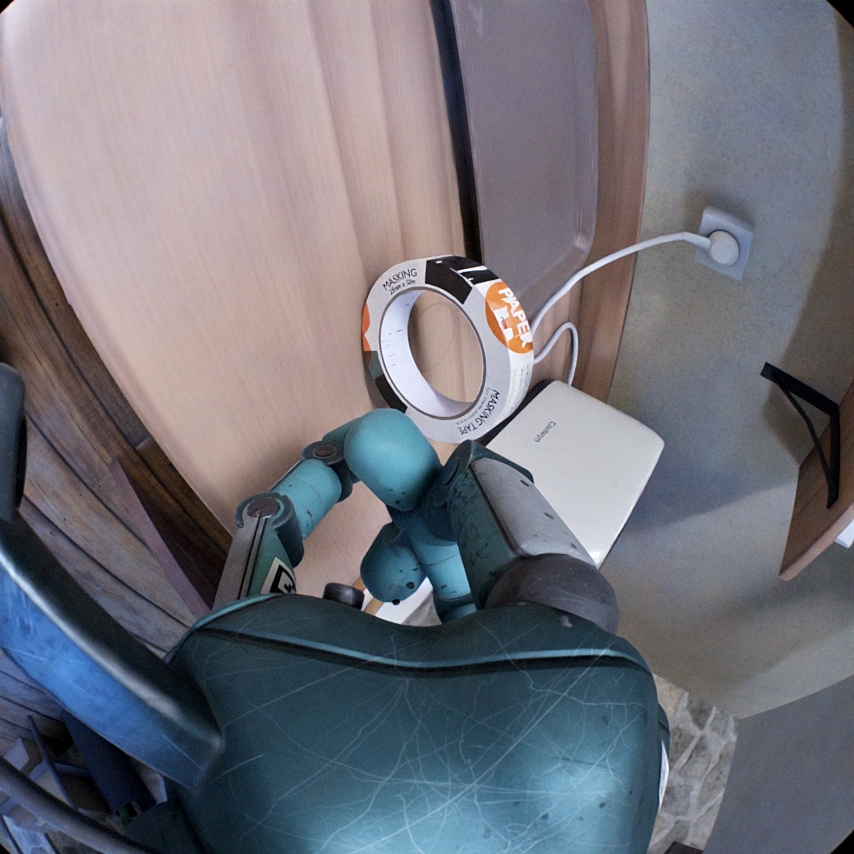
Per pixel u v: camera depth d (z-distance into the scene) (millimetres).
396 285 243
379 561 133
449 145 256
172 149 134
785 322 376
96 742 893
